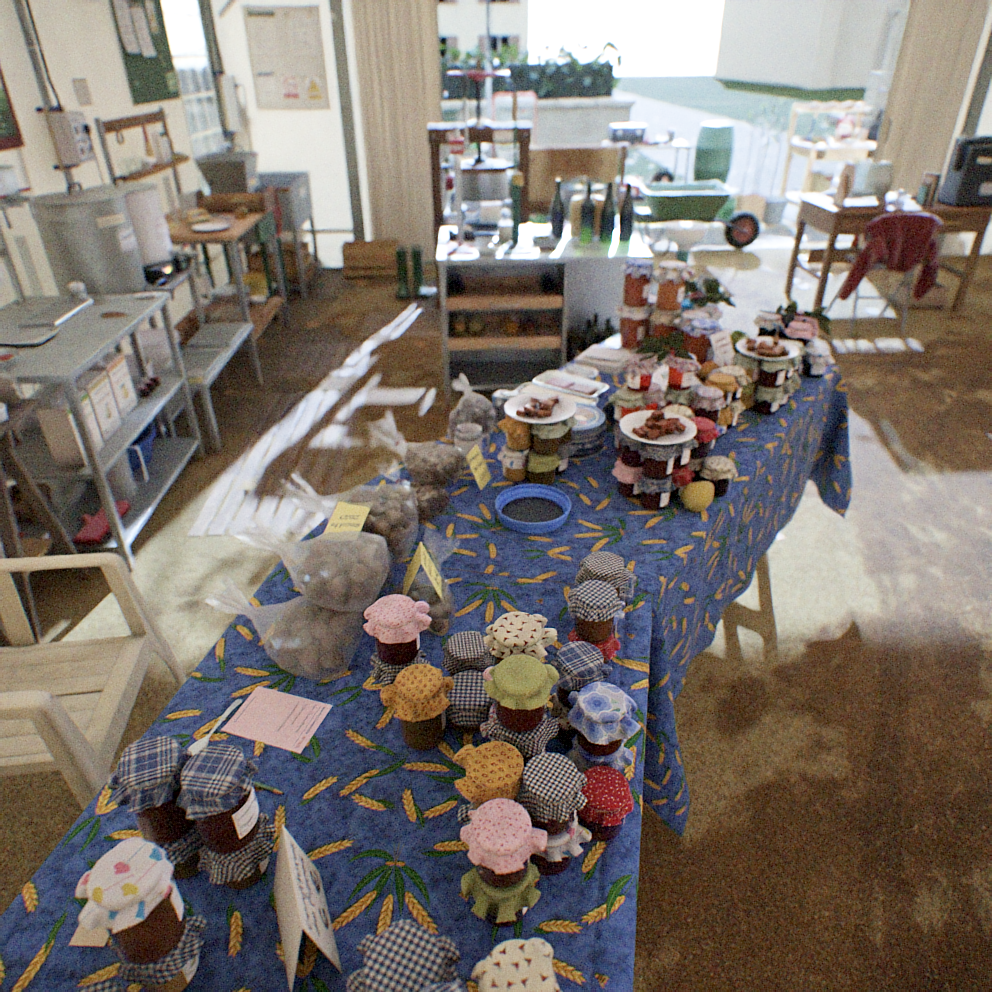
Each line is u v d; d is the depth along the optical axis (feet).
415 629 3.861
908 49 20.069
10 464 7.802
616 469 5.929
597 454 6.631
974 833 6.126
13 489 9.968
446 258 12.222
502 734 3.295
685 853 6.000
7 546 7.747
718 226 27.331
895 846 6.033
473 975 2.438
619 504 5.895
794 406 7.477
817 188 27.367
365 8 19.253
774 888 5.742
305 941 3.014
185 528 10.211
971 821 6.221
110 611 8.698
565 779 2.996
